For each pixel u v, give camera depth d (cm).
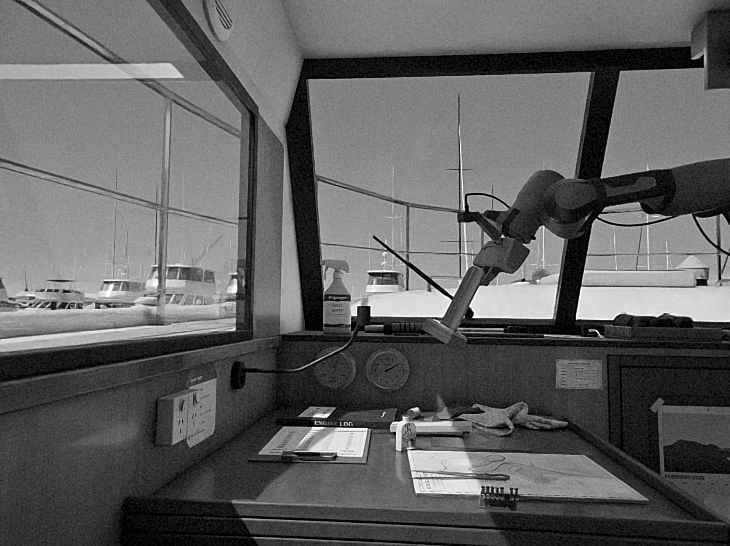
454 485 93.7
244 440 127.0
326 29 154.6
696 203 123.5
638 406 163.4
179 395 94.7
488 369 168.0
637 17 147.6
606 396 164.7
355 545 78.0
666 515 83.8
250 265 143.3
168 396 93.5
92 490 73.4
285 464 107.4
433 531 77.3
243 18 127.3
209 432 115.3
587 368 165.6
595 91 170.5
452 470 102.6
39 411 62.8
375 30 154.8
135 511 80.9
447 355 169.3
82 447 71.0
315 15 147.5
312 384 172.0
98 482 74.8
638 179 122.2
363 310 128.7
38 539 63.1
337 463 108.3
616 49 164.7
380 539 77.8
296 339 173.0
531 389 166.6
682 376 163.0
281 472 102.0
